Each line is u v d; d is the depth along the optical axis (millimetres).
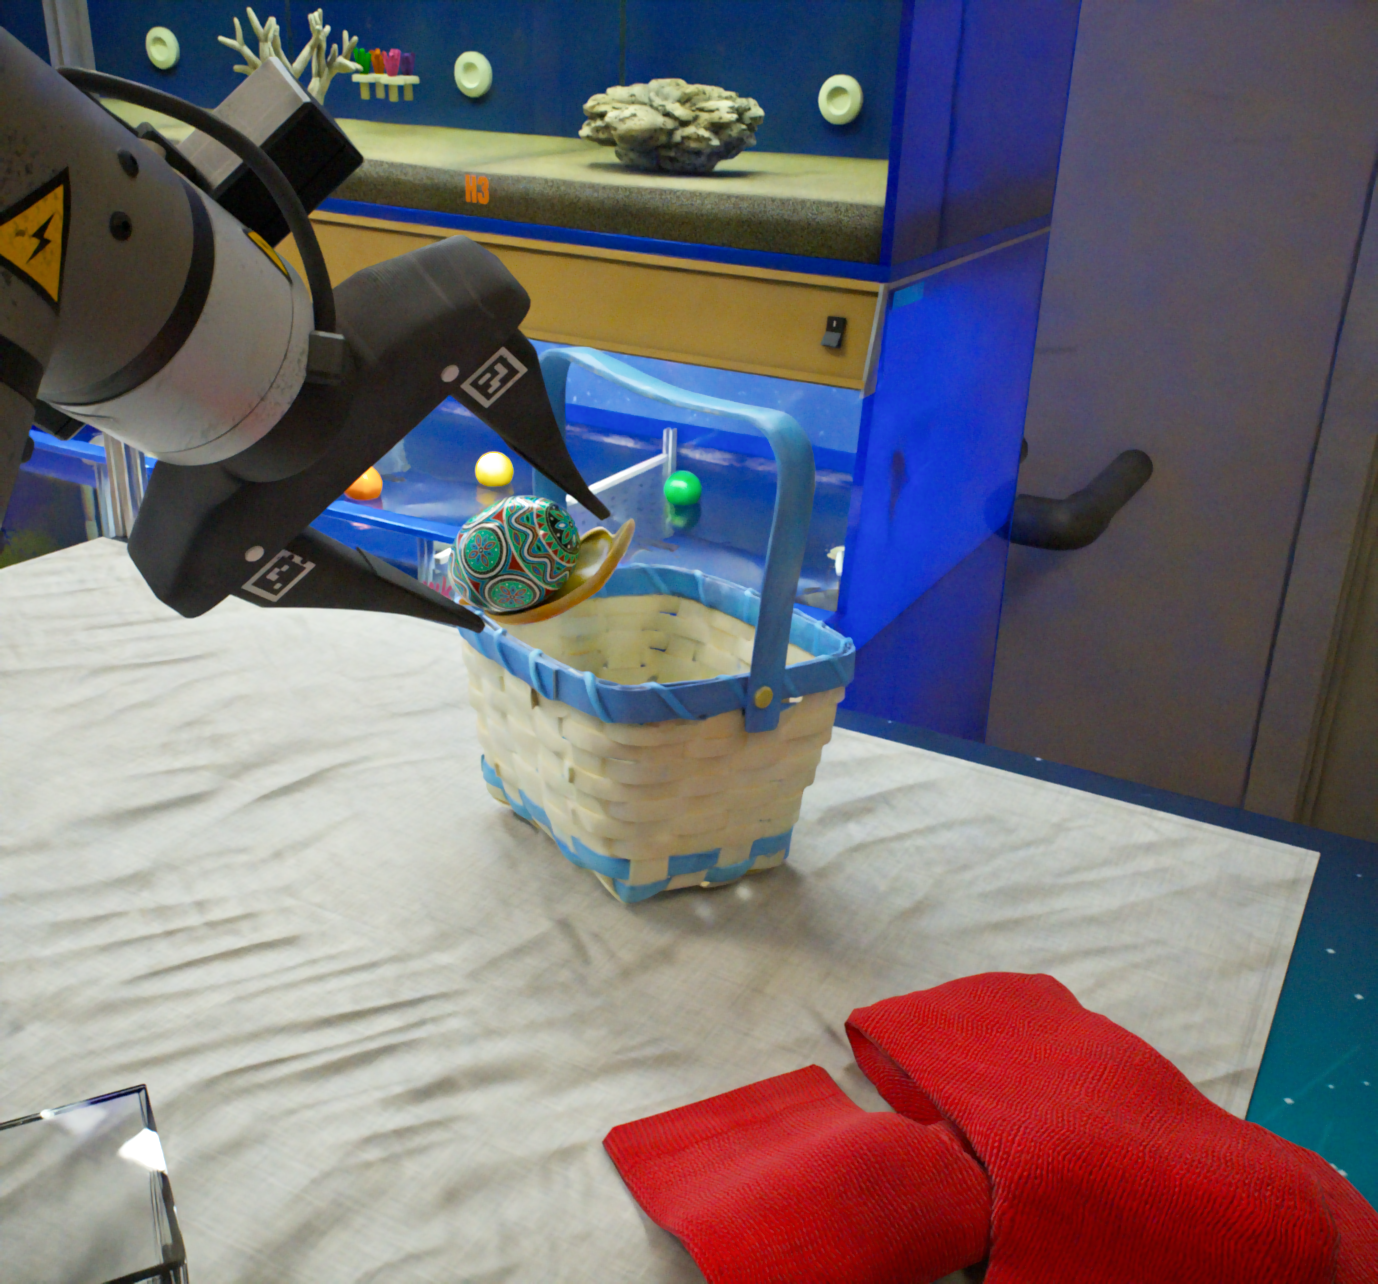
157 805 771
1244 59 1689
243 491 420
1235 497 1841
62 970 640
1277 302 1750
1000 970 665
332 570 487
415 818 768
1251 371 1787
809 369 1129
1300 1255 482
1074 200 1820
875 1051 595
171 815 762
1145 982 662
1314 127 1678
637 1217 521
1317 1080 608
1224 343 1791
